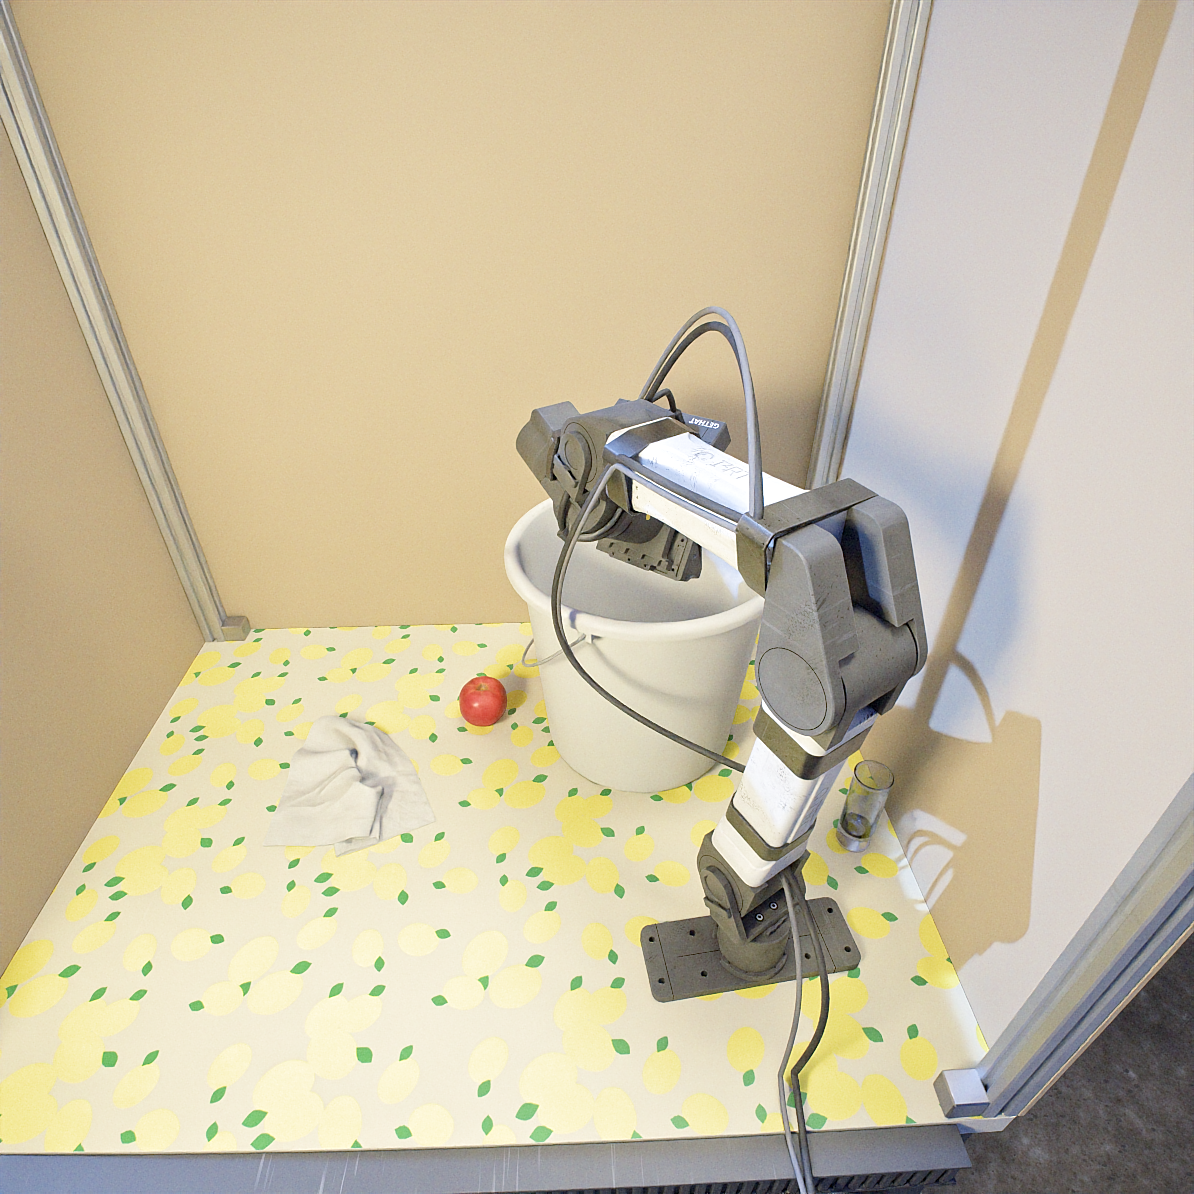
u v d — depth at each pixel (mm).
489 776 861
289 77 699
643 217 784
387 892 738
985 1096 558
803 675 422
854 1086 590
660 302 837
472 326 846
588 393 898
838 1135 564
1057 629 516
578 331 853
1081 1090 1214
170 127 718
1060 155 494
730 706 796
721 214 785
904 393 746
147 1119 570
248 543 1006
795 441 945
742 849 577
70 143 722
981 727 618
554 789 845
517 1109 579
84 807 791
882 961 675
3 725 679
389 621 1094
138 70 689
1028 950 555
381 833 795
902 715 770
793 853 580
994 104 569
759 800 542
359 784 804
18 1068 599
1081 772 493
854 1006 642
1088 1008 458
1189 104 387
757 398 909
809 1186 534
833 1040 619
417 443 929
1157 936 413
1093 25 456
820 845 780
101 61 683
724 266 816
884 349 790
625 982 662
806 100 725
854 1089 588
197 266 796
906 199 726
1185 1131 1159
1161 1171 1115
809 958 674
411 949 689
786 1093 586
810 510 418
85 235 766
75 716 781
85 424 808
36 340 732
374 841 785
